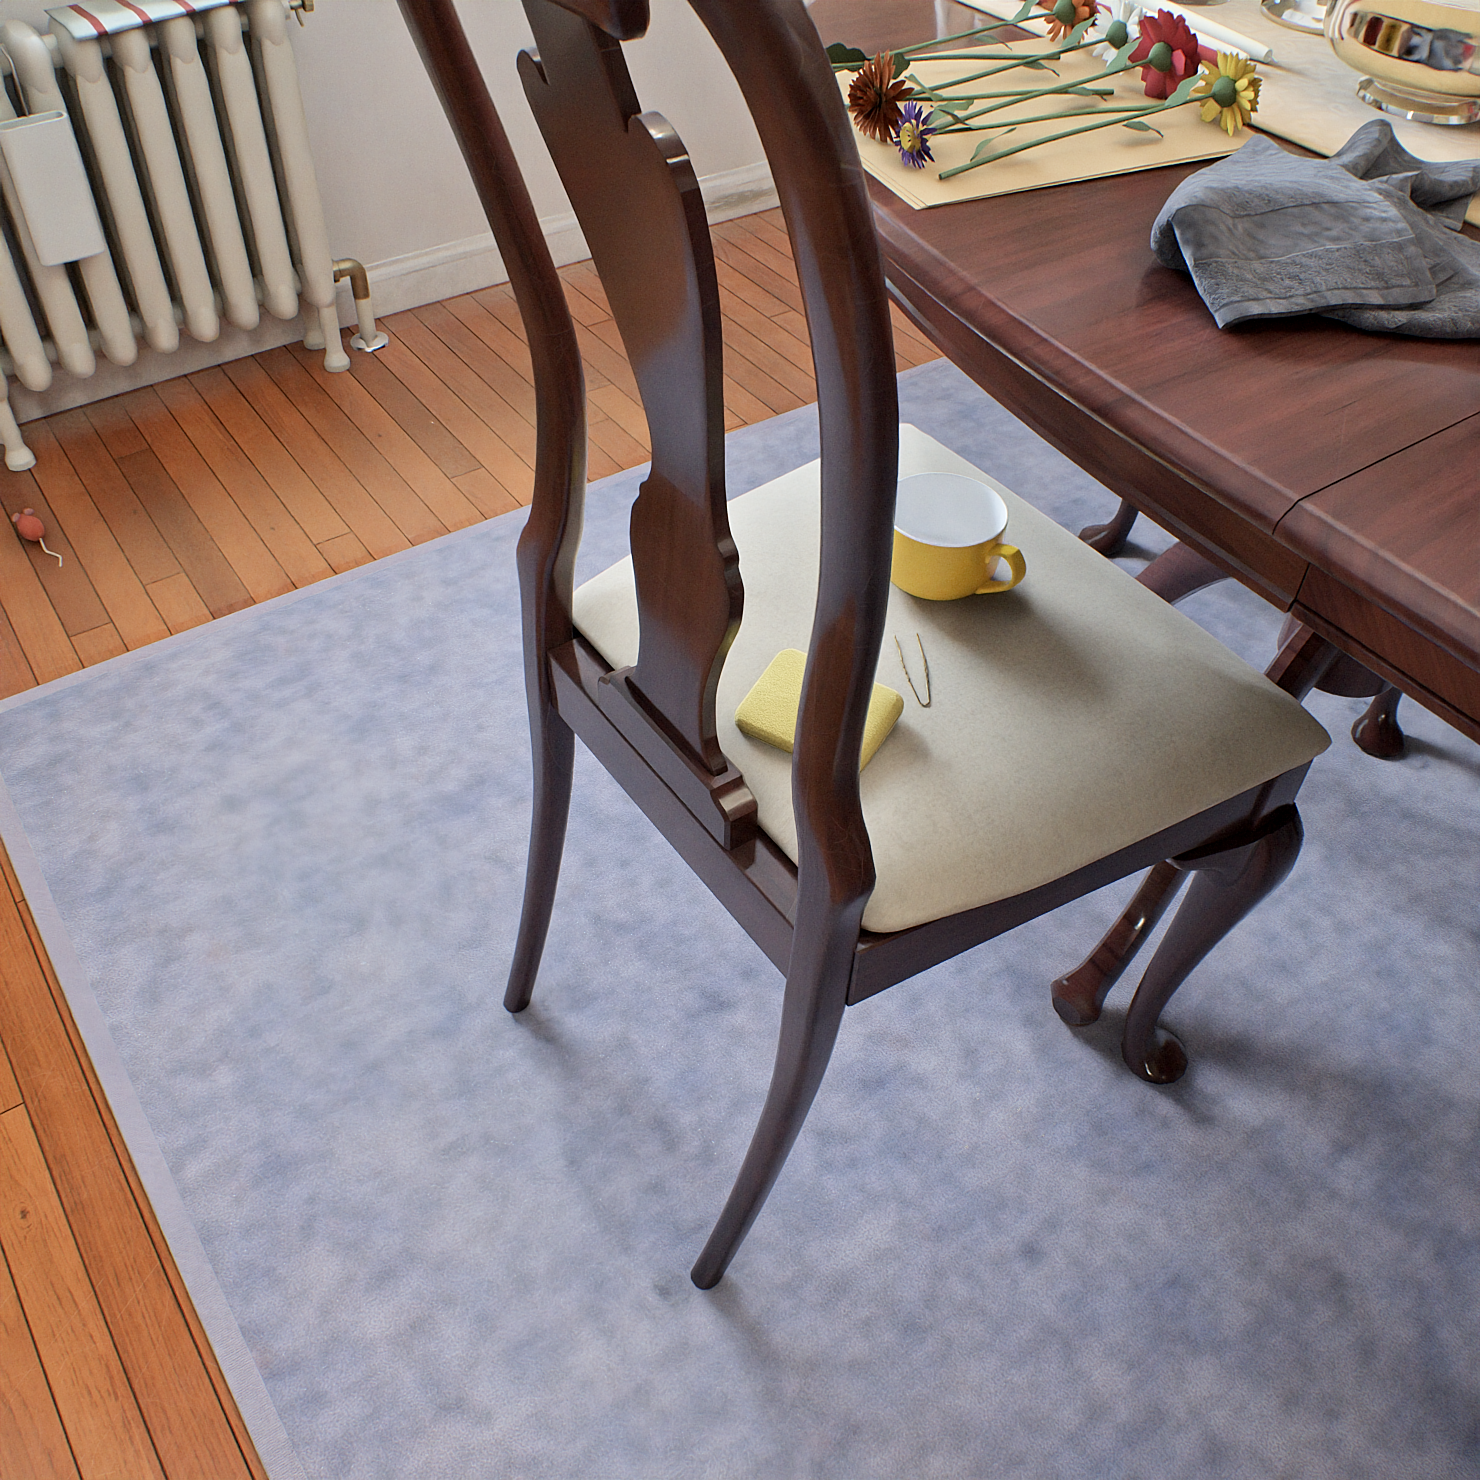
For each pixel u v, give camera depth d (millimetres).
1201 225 802
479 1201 1189
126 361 1965
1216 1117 1268
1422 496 680
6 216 1838
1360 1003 1364
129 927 1385
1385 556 643
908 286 971
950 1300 1139
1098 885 964
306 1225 1167
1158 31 1017
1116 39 1071
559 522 943
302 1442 1041
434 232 2293
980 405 2148
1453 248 853
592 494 1946
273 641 1704
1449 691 686
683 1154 1228
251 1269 1138
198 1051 1285
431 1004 1332
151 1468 1030
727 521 787
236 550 1846
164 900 1411
